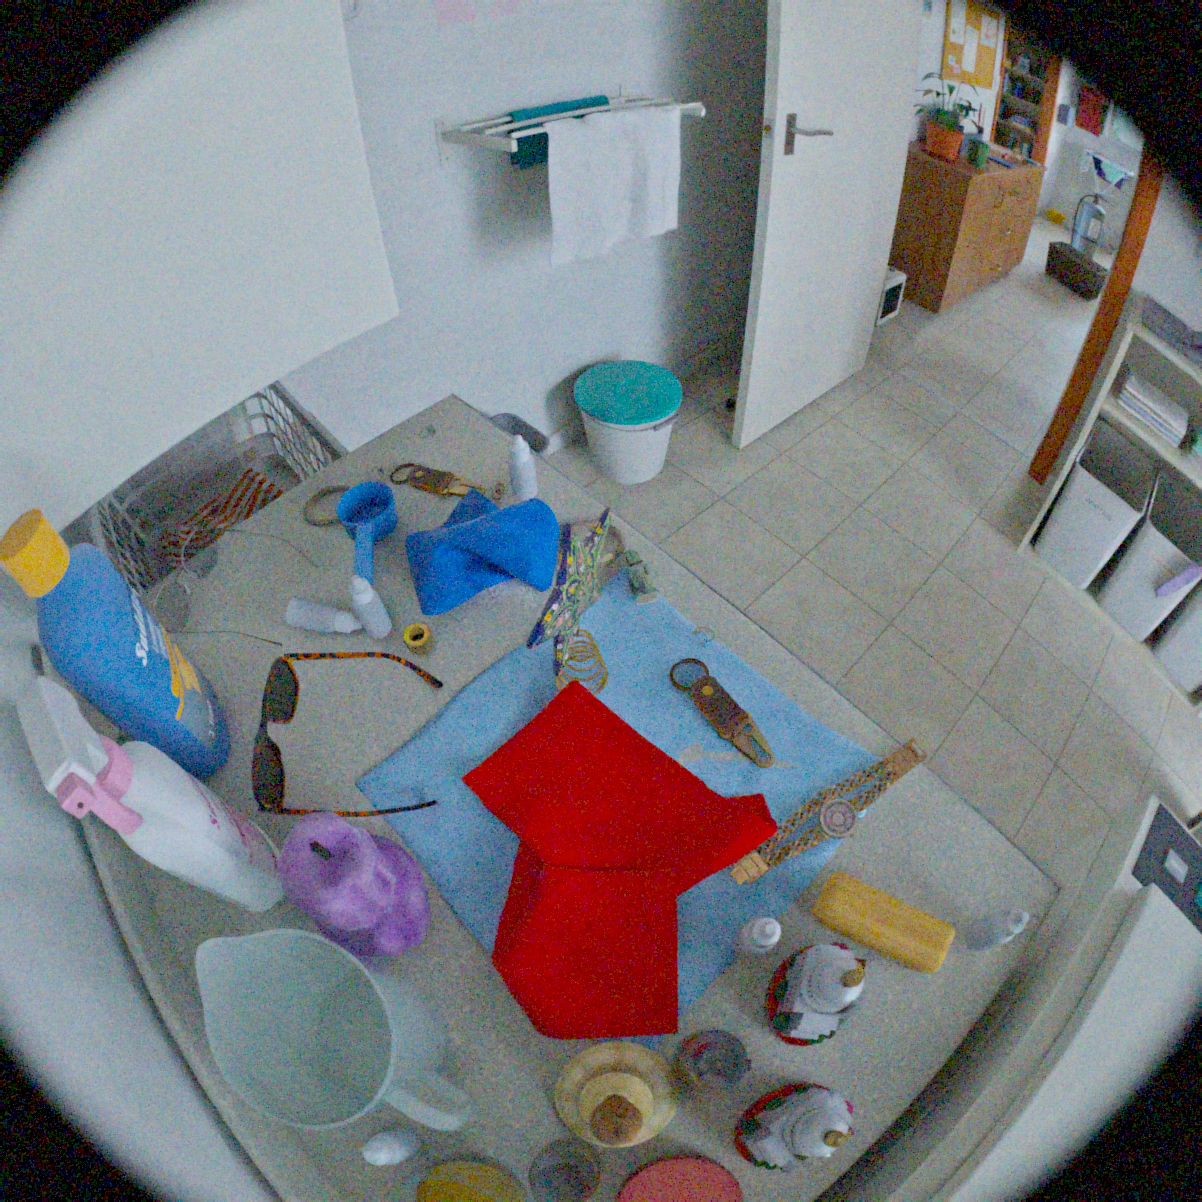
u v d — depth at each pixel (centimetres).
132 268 42.2
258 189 46.2
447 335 149.9
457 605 57.9
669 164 124.7
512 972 38.1
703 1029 37.5
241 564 63.2
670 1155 32.0
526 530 56.9
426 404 159.7
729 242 194.8
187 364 53.1
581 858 44.5
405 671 55.0
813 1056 35.5
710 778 48.4
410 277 131.6
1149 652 148.8
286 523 66.3
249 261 50.9
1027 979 39.2
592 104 117.8
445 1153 32.2
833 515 185.2
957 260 228.3
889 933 37.3
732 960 40.2
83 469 50.3
